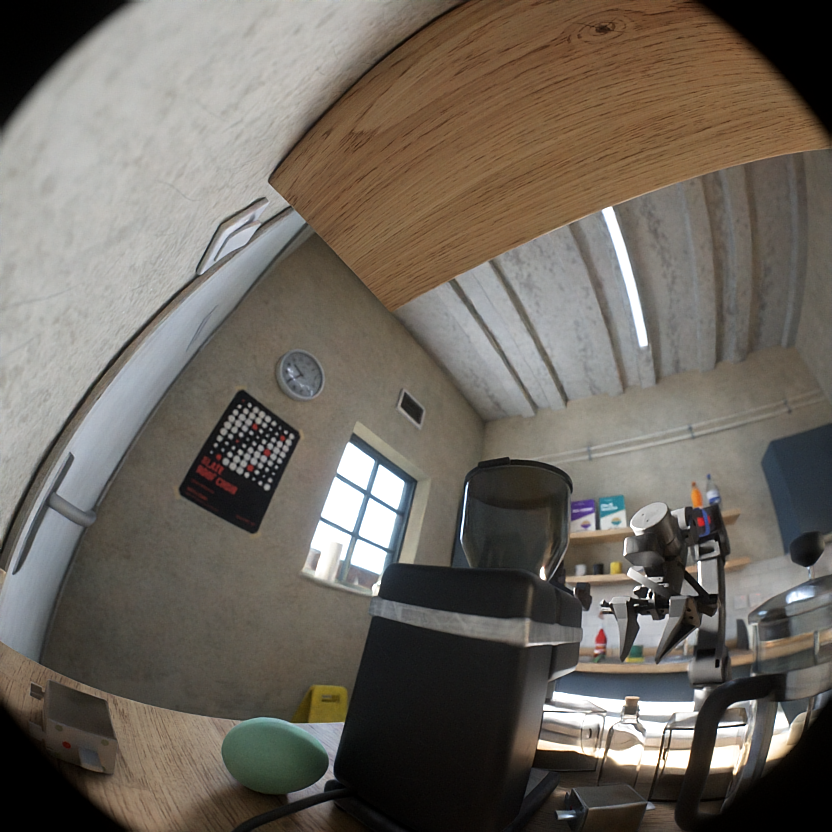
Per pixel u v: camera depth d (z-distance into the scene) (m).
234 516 1.234
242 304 1.485
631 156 0.159
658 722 0.296
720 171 0.966
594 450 2.452
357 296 2.256
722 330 1.768
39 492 0.147
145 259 0.152
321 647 1.357
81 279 0.095
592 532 1.893
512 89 0.147
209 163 0.126
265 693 1.044
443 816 0.083
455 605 0.171
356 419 1.980
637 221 1.453
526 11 0.094
